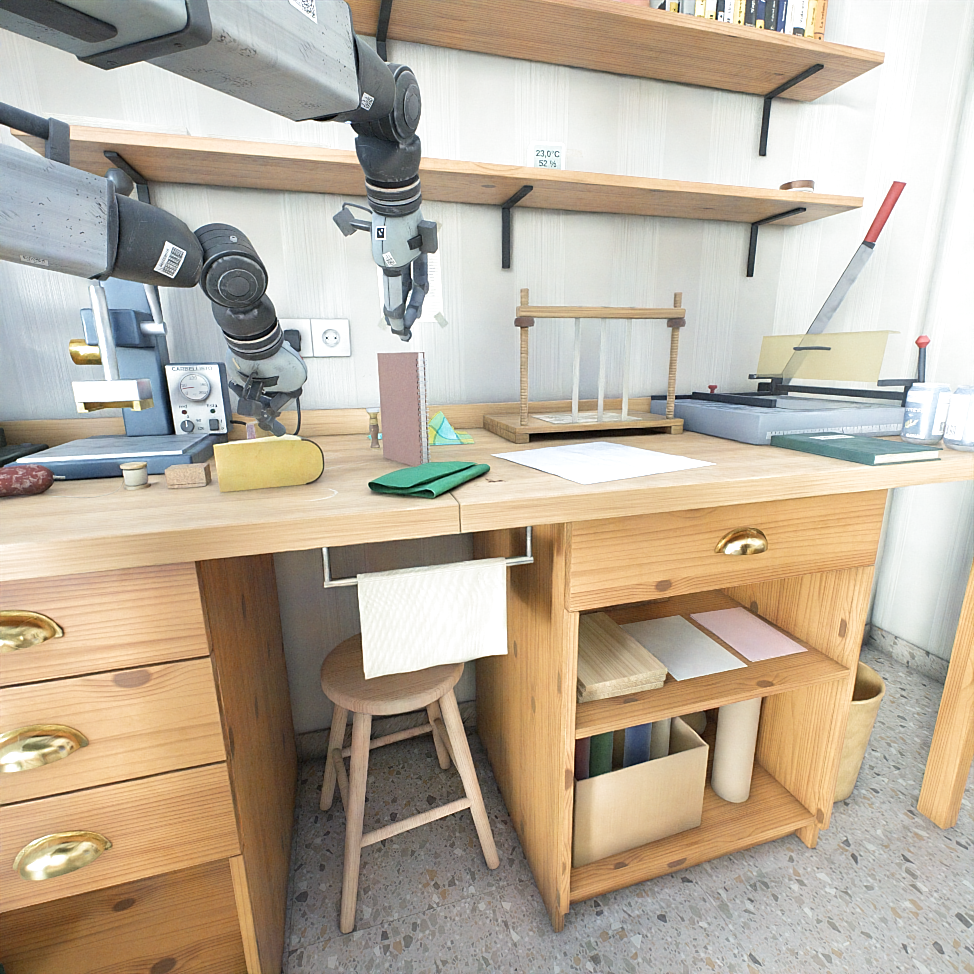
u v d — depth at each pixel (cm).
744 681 99.1
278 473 74.2
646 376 146.0
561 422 112.6
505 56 117.8
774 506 87.7
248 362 58.8
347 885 99.3
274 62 33.8
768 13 112.2
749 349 153.4
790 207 127.9
